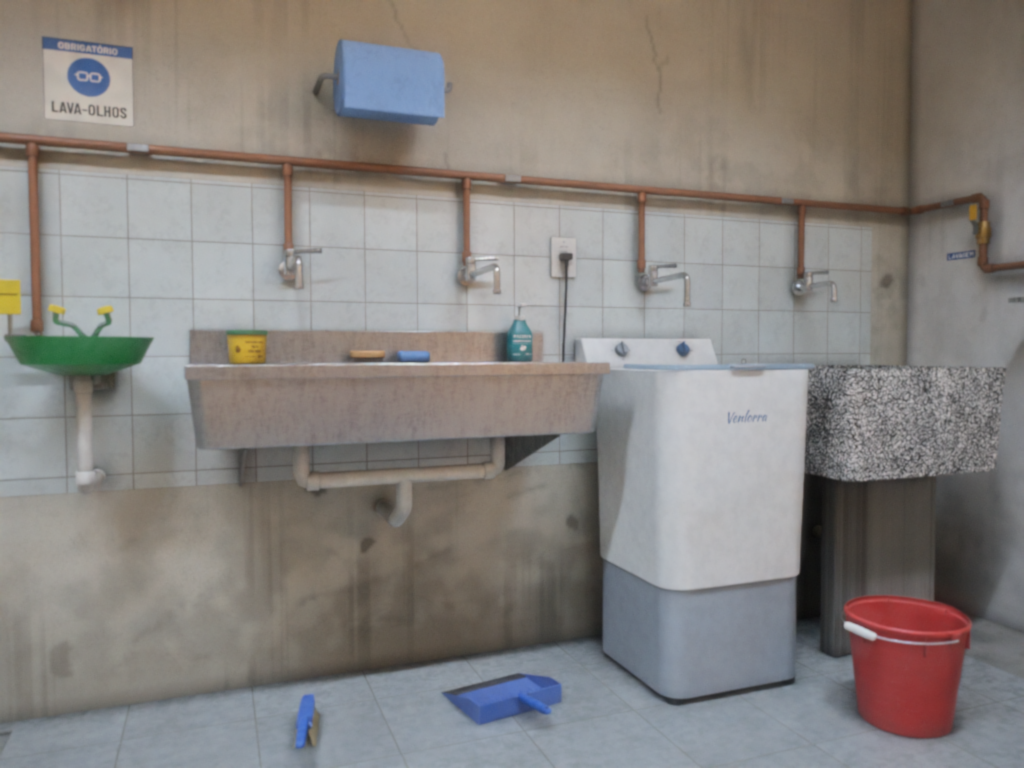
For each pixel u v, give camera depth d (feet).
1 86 6.130
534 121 7.738
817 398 7.280
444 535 7.555
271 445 5.628
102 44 6.364
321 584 7.152
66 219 6.317
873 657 6.094
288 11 6.875
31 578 6.322
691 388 6.384
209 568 6.803
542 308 7.833
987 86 8.538
